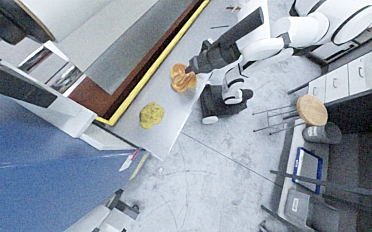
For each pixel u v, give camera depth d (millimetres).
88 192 192
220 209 1186
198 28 646
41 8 99
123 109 417
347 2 230
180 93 514
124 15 286
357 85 920
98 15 226
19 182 83
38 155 99
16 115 146
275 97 1688
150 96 493
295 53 635
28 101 121
